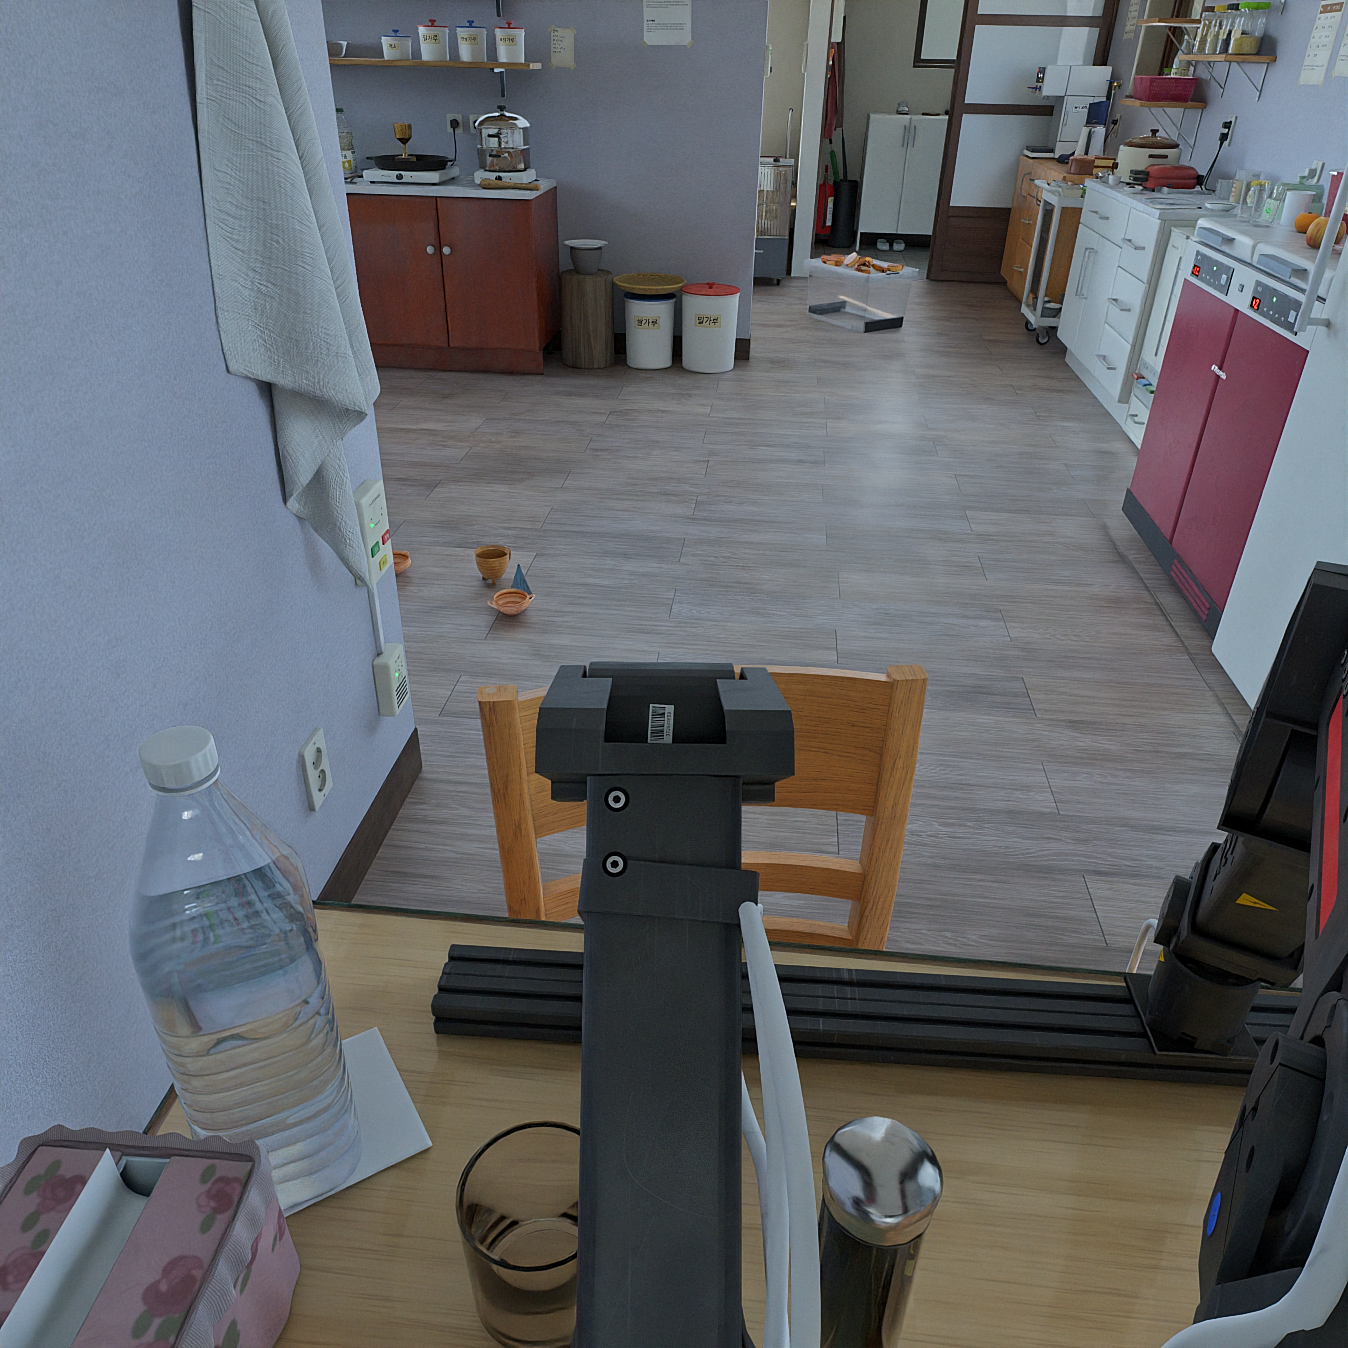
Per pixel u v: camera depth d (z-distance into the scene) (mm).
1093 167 5588
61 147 1012
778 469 3901
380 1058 722
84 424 1075
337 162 1628
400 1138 670
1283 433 2378
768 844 2055
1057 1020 724
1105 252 4605
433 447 4034
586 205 4982
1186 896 653
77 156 1036
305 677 1646
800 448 4113
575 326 4961
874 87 7963
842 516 3518
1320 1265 186
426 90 4802
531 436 4172
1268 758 412
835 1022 719
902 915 1893
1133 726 2446
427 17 4652
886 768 996
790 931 1092
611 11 4568
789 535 3371
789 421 4410
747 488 3725
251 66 1231
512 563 3146
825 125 7739
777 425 4360
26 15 954
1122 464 4028
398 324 4831
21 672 1009
